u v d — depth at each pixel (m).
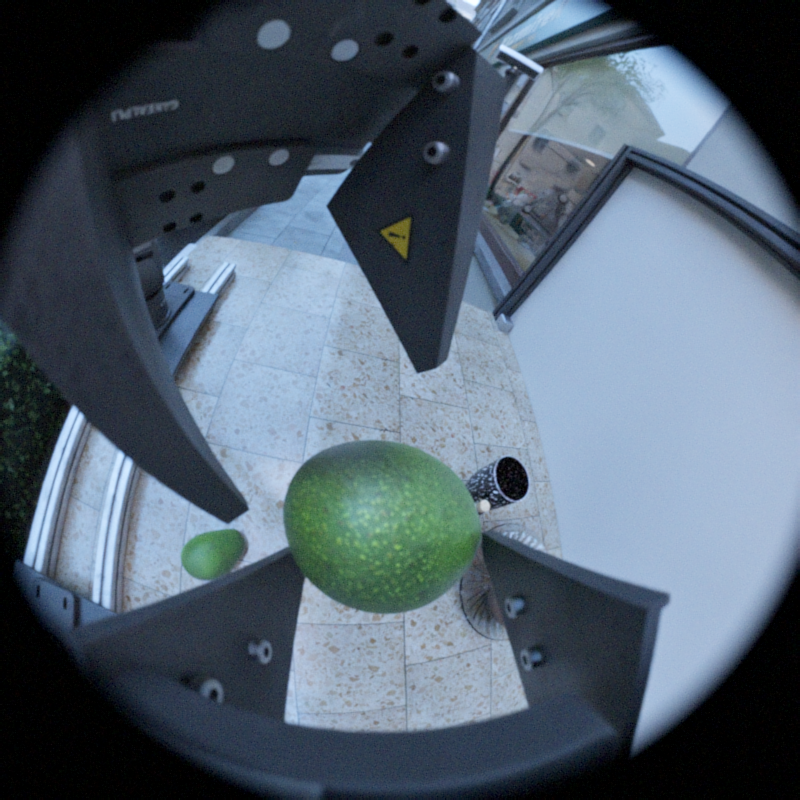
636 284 0.377
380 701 0.190
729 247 0.170
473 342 0.671
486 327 0.741
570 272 0.555
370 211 0.072
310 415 0.400
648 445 0.325
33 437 0.373
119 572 0.146
